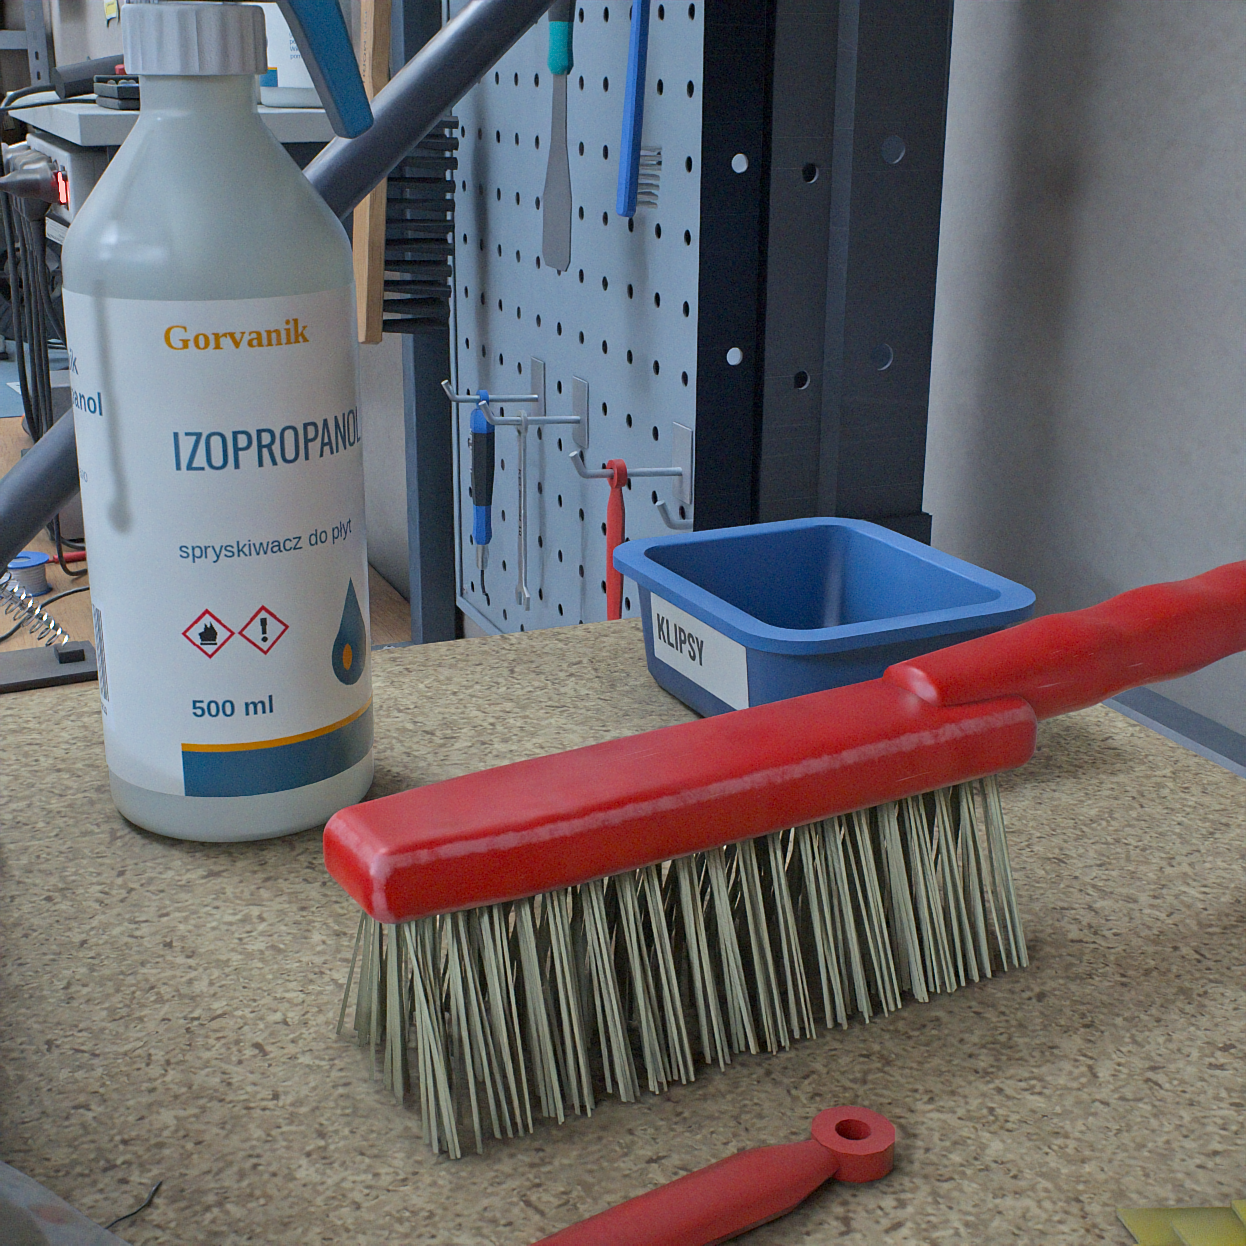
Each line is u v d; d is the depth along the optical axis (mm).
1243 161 571
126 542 432
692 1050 365
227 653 437
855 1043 368
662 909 353
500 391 1242
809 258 640
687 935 359
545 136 1104
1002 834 397
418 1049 329
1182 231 602
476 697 562
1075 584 680
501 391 1240
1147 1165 328
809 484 668
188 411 417
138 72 416
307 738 453
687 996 386
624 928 349
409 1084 352
